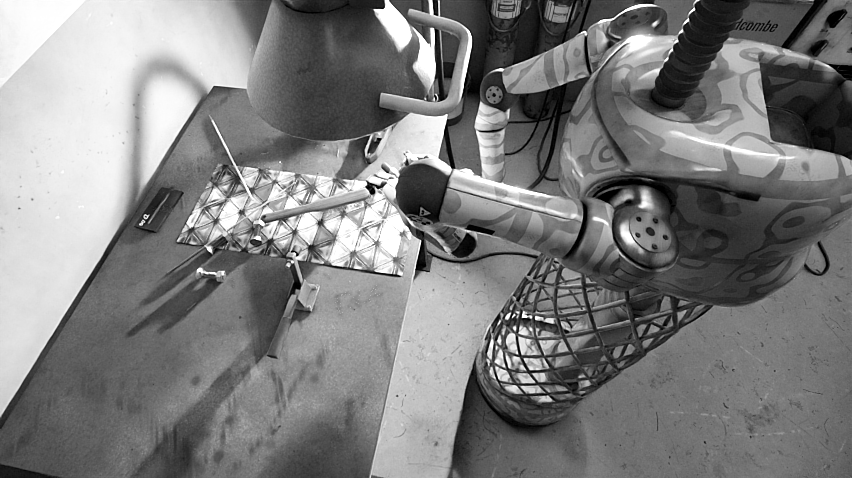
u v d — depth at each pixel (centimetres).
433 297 181.7
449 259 189.1
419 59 59.2
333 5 49.8
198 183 108.4
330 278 93.7
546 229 44.5
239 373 84.0
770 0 126.2
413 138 113.5
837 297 175.5
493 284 183.7
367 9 52.1
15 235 80.2
